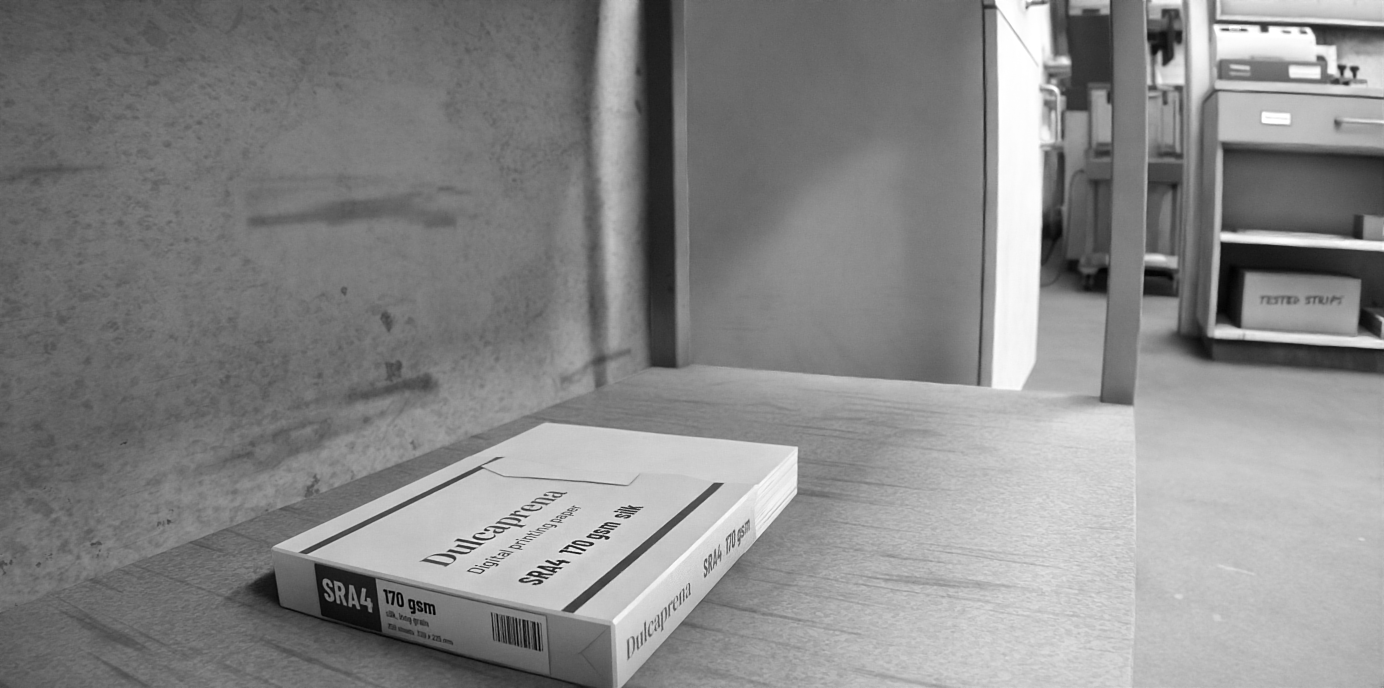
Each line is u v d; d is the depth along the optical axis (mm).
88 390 617
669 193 1184
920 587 540
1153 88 3883
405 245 919
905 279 1218
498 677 446
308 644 474
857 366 1269
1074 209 4623
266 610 513
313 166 802
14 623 469
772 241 1295
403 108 899
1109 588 520
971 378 1198
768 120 1267
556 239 1161
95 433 624
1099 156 4516
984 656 452
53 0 558
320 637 483
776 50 1244
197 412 708
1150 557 1069
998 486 719
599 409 1006
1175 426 1664
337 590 493
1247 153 2466
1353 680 726
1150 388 1991
